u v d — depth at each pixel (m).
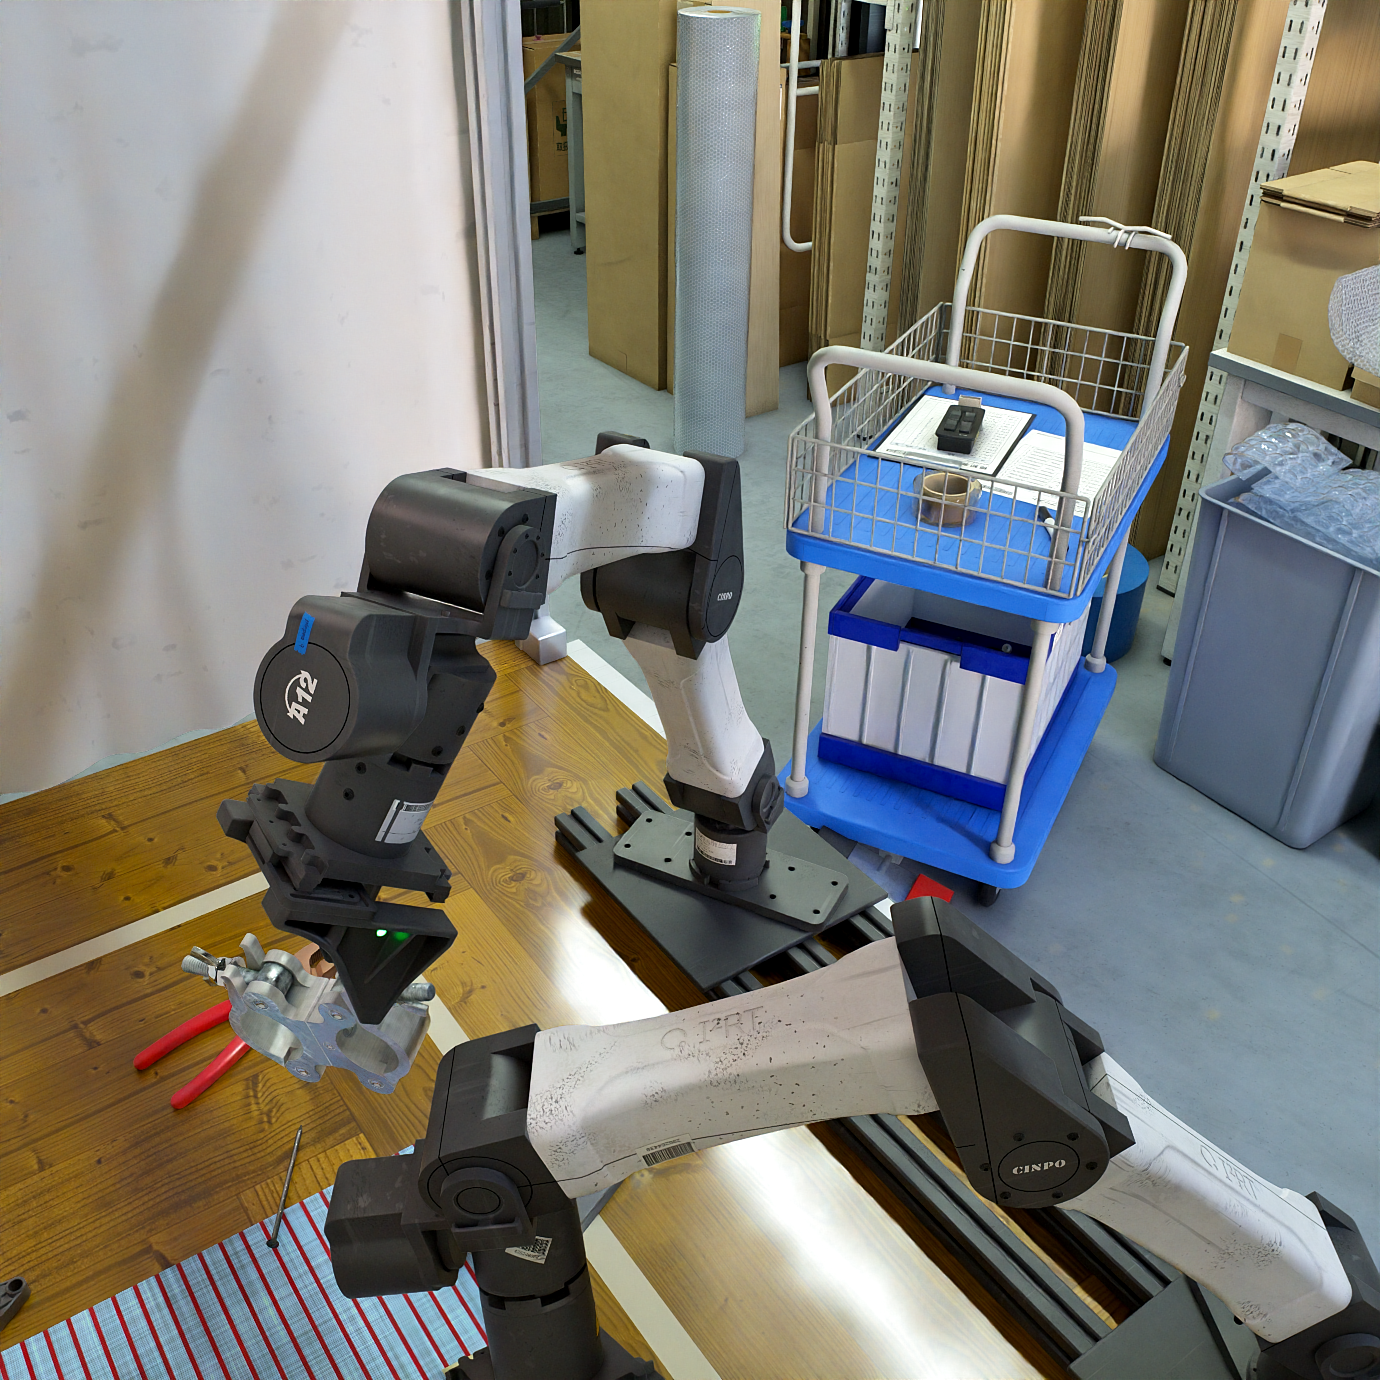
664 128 4.092
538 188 5.946
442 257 1.323
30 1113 1.011
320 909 0.640
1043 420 2.548
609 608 0.893
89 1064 1.050
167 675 1.372
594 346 4.778
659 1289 0.899
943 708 2.369
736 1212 0.949
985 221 2.518
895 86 3.647
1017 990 0.626
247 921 1.185
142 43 1.086
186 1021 1.075
